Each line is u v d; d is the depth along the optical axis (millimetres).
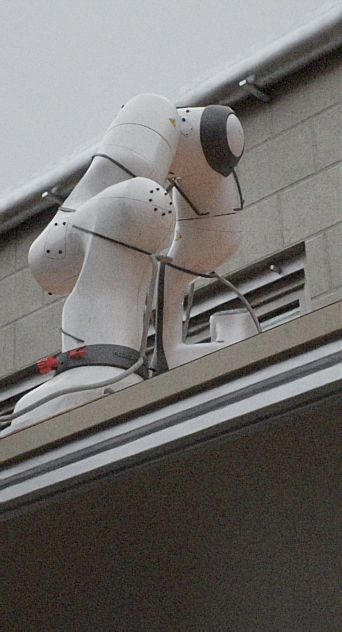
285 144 4124
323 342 1353
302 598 2255
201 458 1639
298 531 1919
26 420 1643
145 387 1495
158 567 2057
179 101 4349
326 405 1379
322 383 1336
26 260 4867
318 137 4035
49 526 1857
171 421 1480
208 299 4218
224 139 2084
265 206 4098
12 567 2030
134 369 1740
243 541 1952
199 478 1704
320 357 1349
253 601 2261
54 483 1564
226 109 2108
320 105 4072
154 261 1799
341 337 1338
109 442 1531
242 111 4310
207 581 2139
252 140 4234
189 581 2135
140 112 2014
